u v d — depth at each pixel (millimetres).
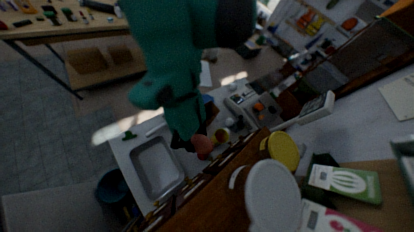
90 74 1273
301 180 311
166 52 129
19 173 796
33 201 415
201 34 166
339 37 3002
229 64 2696
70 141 1041
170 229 198
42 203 443
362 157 244
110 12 980
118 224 819
